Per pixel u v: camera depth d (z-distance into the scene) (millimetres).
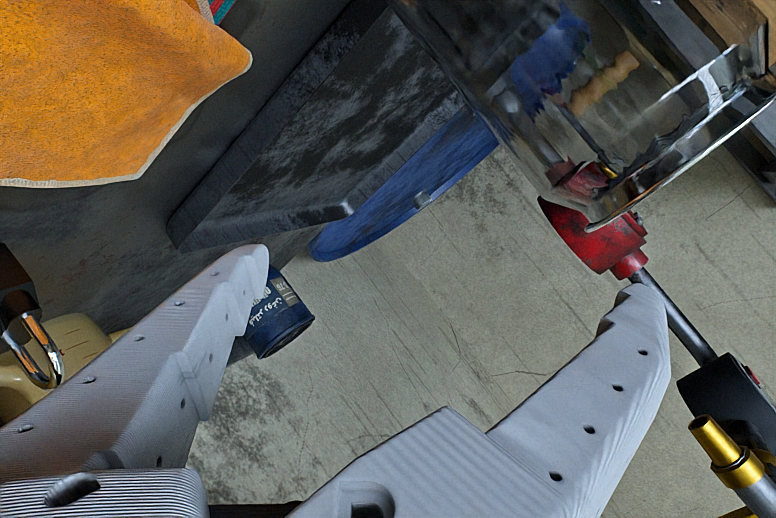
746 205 1071
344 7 307
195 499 54
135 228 361
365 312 1069
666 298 698
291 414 757
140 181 317
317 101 374
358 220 939
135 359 86
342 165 519
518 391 1305
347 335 974
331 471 747
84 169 263
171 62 223
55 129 225
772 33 768
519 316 1271
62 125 226
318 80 315
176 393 88
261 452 681
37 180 249
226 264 109
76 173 262
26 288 256
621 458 73
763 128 751
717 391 543
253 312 591
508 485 55
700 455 1184
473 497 53
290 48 305
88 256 351
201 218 363
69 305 392
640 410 79
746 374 540
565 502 55
